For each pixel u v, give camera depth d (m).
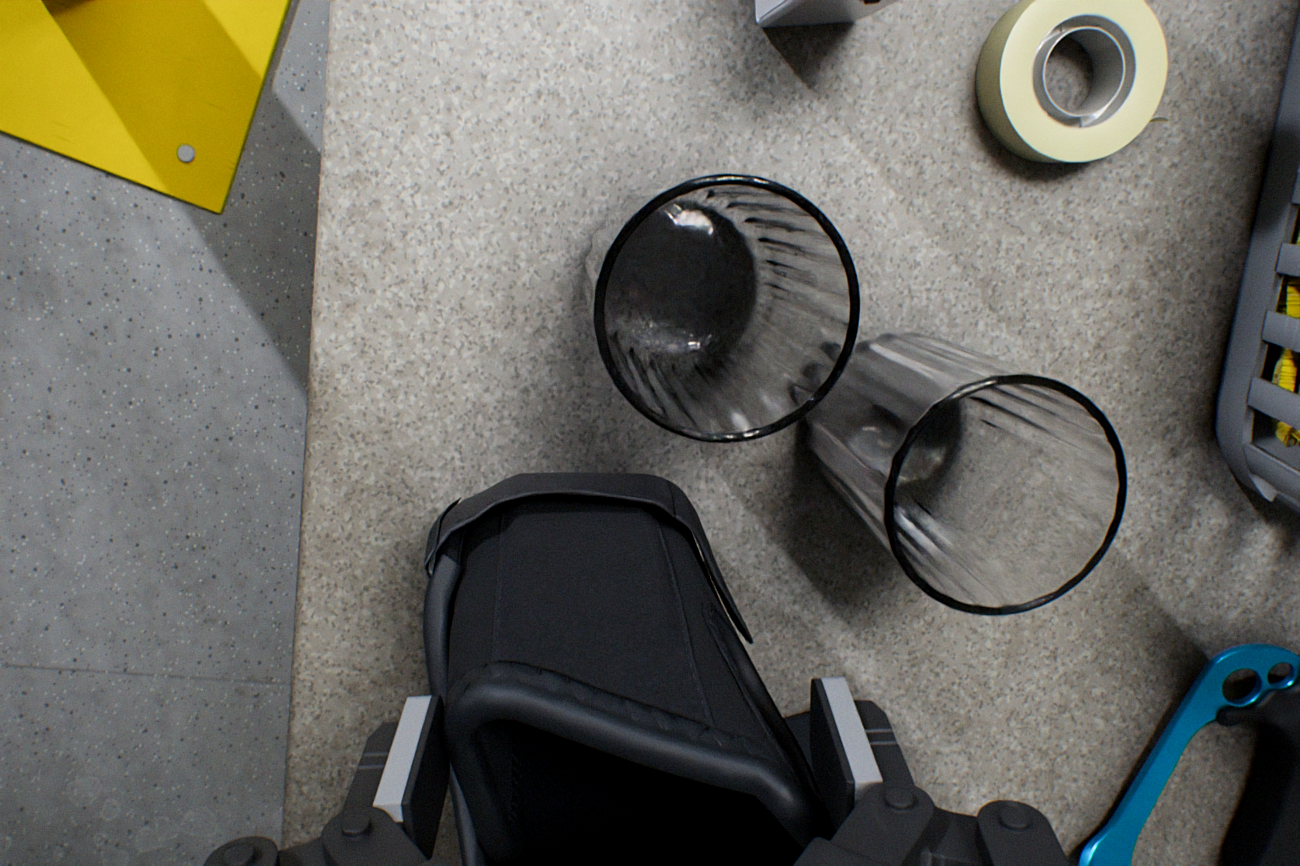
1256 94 0.363
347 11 0.328
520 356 0.357
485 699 0.213
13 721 1.298
